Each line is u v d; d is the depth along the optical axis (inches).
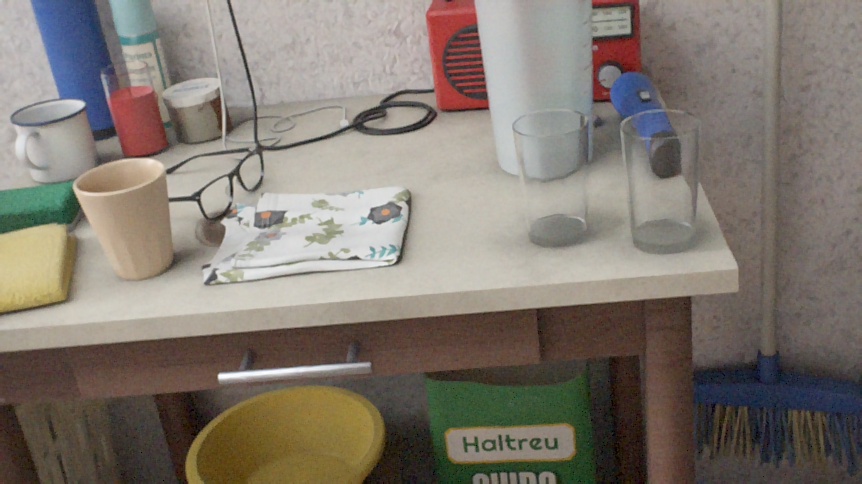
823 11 54.84
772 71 54.21
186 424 64.05
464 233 40.97
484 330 38.59
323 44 56.53
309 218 42.90
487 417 59.11
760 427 62.46
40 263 40.64
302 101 57.78
